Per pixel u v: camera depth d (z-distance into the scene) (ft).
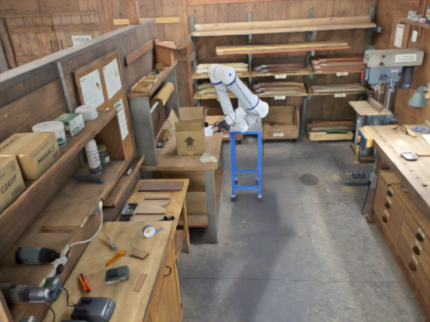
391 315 9.090
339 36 17.889
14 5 18.286
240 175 15.994
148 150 10.534
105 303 5.740
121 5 17.940
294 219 12.856
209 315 9.340
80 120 5.906
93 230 7.482
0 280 4.341
